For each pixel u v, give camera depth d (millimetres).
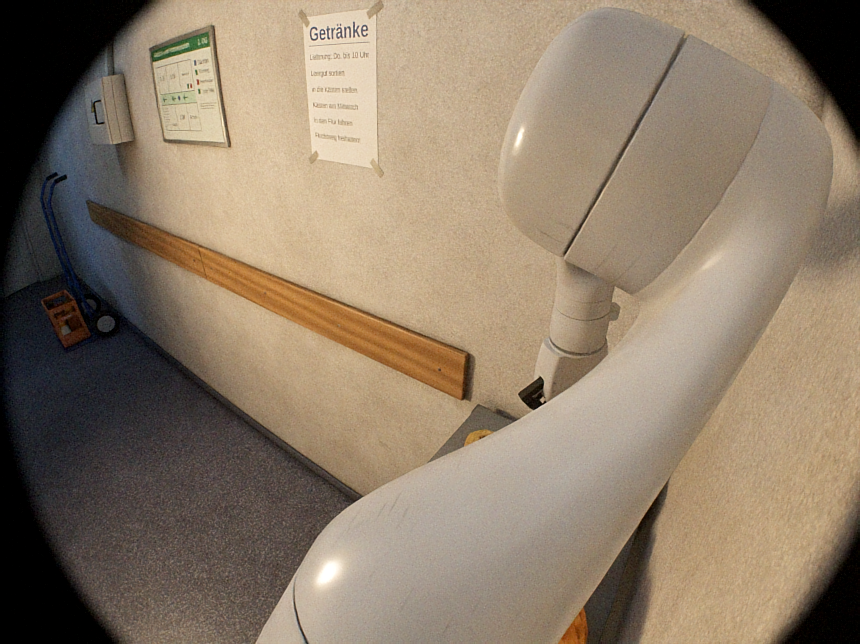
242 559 1393
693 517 435
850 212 261
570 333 501
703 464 496
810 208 95
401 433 1221
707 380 100
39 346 2441
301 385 1461
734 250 103
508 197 138
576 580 99
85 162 1913
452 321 891
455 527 107
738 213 101
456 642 94
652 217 112
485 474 117
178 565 1341
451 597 97
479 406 912
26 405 1938
